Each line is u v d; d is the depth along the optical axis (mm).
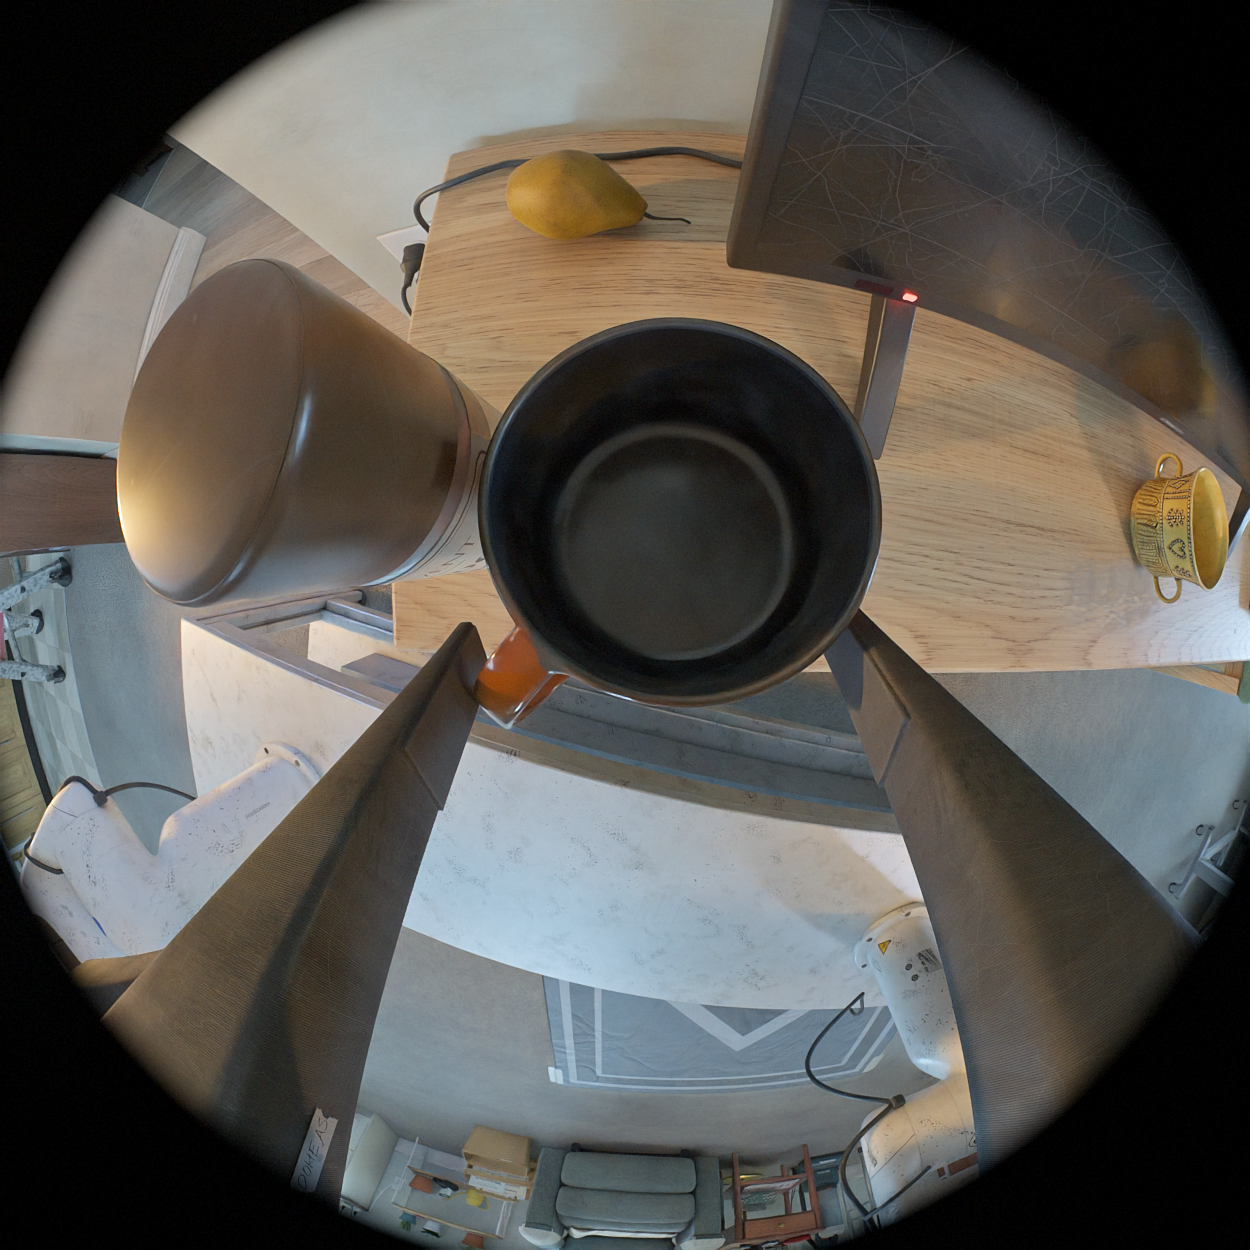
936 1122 151
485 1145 1132
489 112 198
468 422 102
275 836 55
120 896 159
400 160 234
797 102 73
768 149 98
